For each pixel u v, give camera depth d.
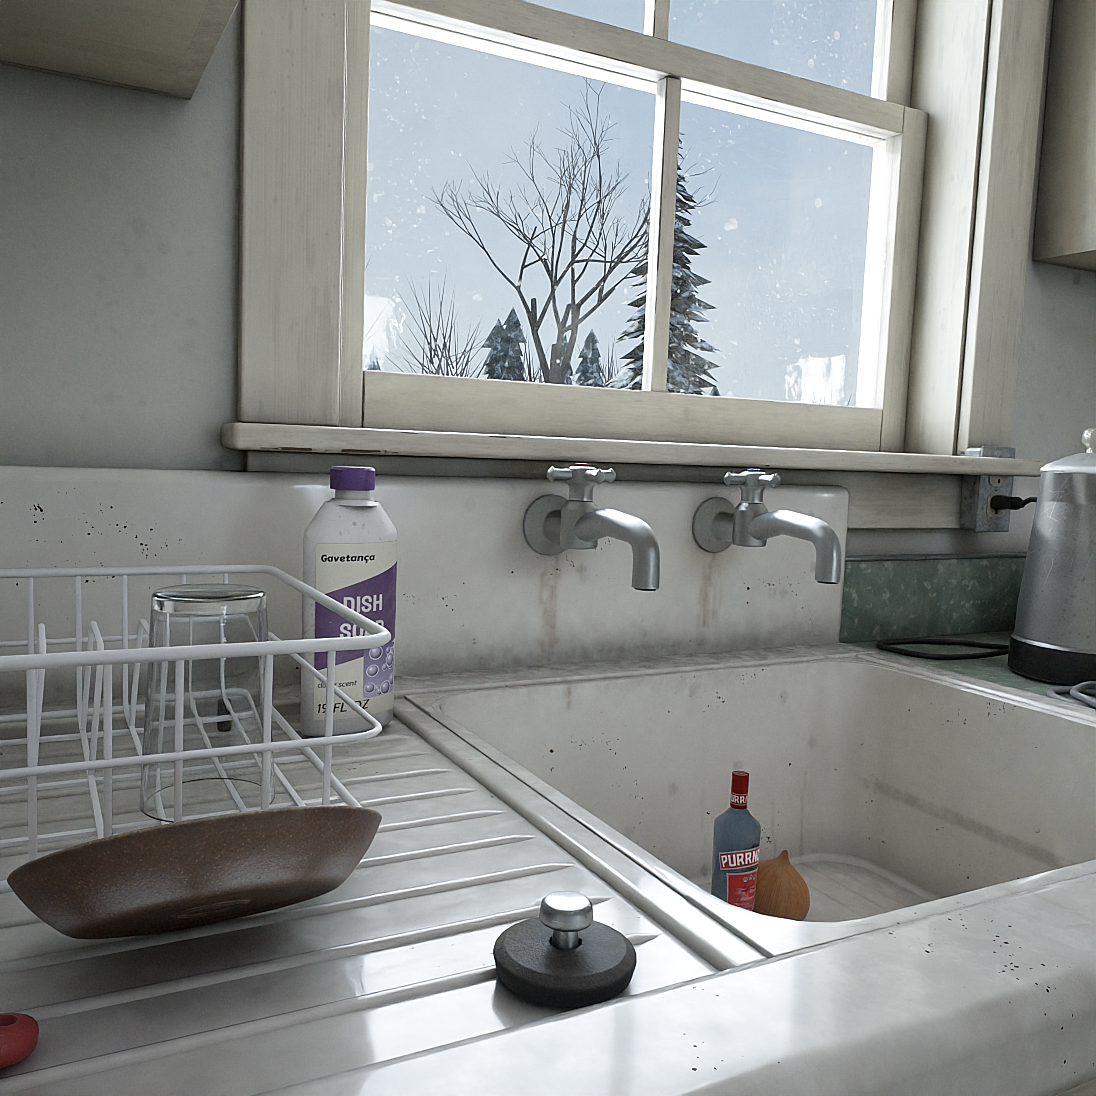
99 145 0.774
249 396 0.830
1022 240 1.251
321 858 0.383
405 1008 0.390
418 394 0.999
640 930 0.461
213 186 0.816
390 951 0.433
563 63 1.079
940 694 0.976
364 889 0.492
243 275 0.818
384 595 0.749
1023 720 0.894
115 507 0.774
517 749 0.889
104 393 0.794
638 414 1.124
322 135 0.835
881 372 1.302
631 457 0.963
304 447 0.815
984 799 0.926
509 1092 0.323
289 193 0.828
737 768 1.008
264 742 0.469
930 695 0.986
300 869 0.376
